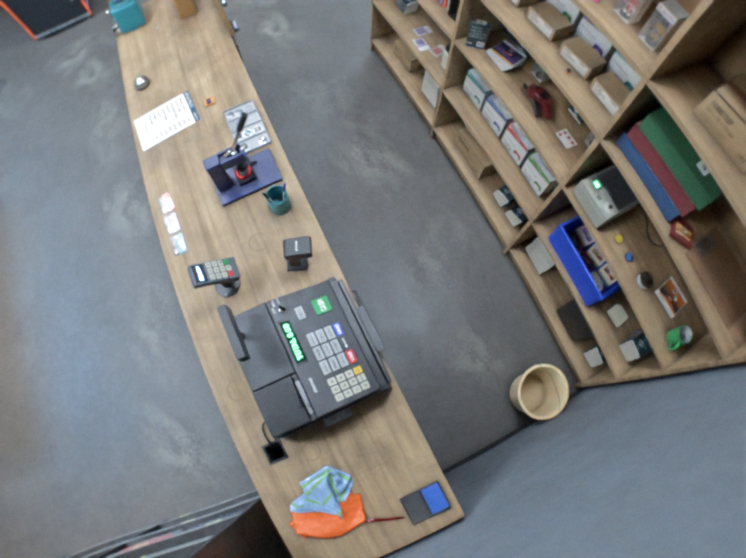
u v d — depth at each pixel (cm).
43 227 257.2
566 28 144.1
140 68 184.6
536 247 230.8
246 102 175.6
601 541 73.1
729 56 100.8
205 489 212.4
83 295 243.4
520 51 192.5
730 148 93.7
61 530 198.3
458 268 252.7
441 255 254.9
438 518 130.1
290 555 150.3
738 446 73.8
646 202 128.2
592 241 200.9
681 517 64.4
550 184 200.6
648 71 101.1
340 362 129.4
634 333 189.6
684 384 129.3
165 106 176.6
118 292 244.7
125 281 246.9
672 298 155.1
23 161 274.2
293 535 127.5
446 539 121.3
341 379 127.3
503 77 186.5
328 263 155.7
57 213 260.5
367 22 311.8
